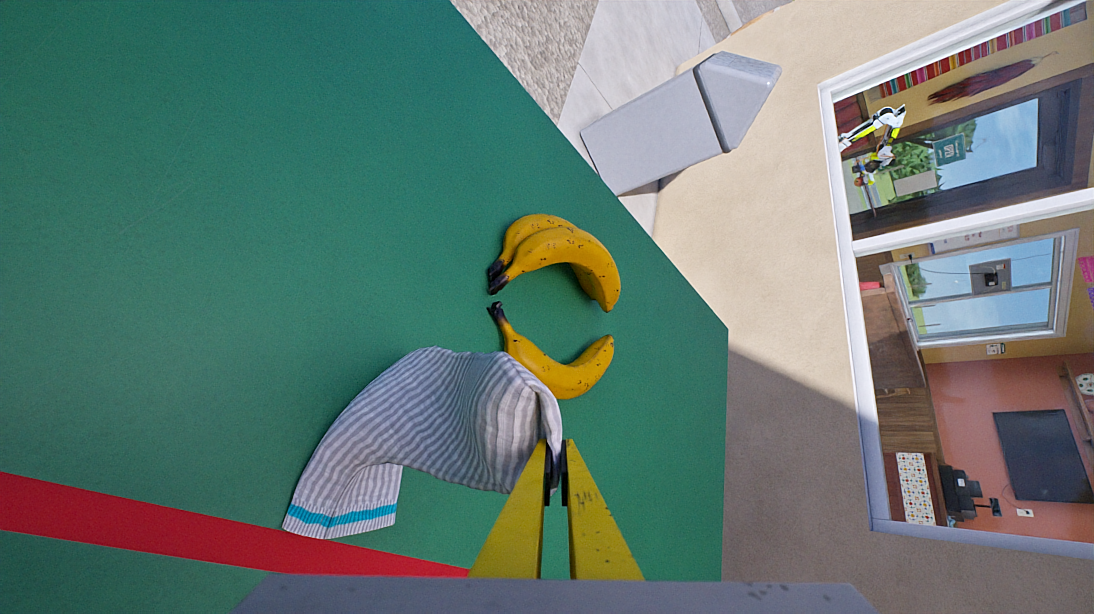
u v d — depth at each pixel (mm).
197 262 250
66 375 205
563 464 158
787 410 1605
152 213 238
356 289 316
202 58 269
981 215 1566
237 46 285
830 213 1901
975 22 1971
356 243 322
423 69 399
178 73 258
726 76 1725
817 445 1487
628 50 2787
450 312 374
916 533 1258
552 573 408
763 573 1401
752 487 1550
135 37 246
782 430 1582
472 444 233
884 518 1320
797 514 1423
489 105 456
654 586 58
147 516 216
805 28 2640
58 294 207
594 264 445
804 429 1537
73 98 223
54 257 208
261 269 273
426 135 388
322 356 291
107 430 211
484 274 410
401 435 268
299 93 310
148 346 228
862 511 1321
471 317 390
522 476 140
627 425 541
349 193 325
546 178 507
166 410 229
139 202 235
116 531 208
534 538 101
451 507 342
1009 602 1054
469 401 190
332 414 289
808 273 1826
